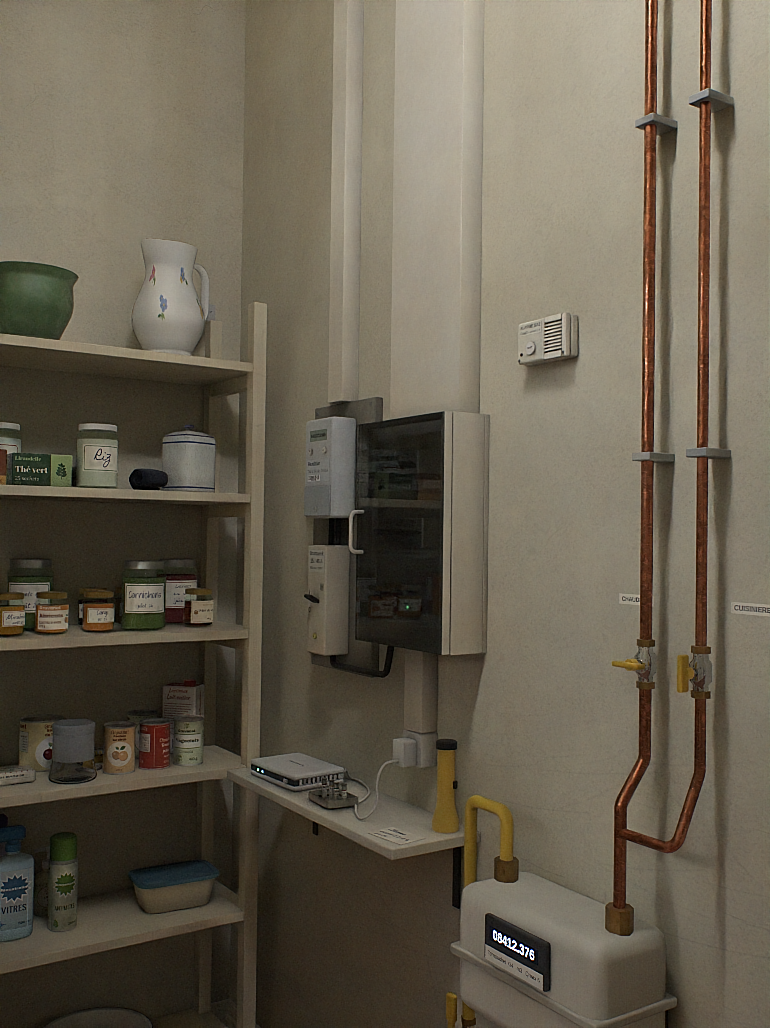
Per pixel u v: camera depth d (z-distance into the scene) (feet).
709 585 4.726
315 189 7.965
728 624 4.632
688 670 4.515
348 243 7.317
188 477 8.007
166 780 7.609
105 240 8.380
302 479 8.038
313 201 7.988
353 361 7.333
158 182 8.642
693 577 4.804
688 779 4.802
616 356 5.248
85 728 7.379
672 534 4.915
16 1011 7.934
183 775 7.685
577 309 5.495
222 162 8.976
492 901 5.165
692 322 4.842
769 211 4.499
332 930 7.501
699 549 4.587
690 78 4.884
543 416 5.703
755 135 4.569
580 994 4.594
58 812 8.128
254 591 8.033
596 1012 4.543
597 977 4.546
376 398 7.050
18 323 7.285
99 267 8.350
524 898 5.148
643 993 4.677
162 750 7.829
